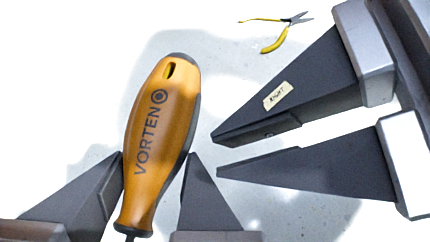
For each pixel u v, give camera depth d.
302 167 0.082
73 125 0.356
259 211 0.294
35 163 0.334
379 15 0.081
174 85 0.130
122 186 0.130
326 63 0.084
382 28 0.080
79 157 0.335
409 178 0.061
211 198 0.099
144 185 0.118
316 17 0.416
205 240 0.075
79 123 0.357
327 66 0.084
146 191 0.119
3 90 0.393
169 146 0.123
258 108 0.096
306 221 0.286
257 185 0.307
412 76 0.072
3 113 0.373
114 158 0.126
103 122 0.355
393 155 0.064
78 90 0.381
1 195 0.317
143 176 0.118
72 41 0.427
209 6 0.439
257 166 0.091
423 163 0.060
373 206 0.287
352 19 0.078
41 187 0.319
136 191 0.118
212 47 0.399
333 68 0.083
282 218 0.289
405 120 0.065
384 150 0.067
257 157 0.094
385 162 0.068
